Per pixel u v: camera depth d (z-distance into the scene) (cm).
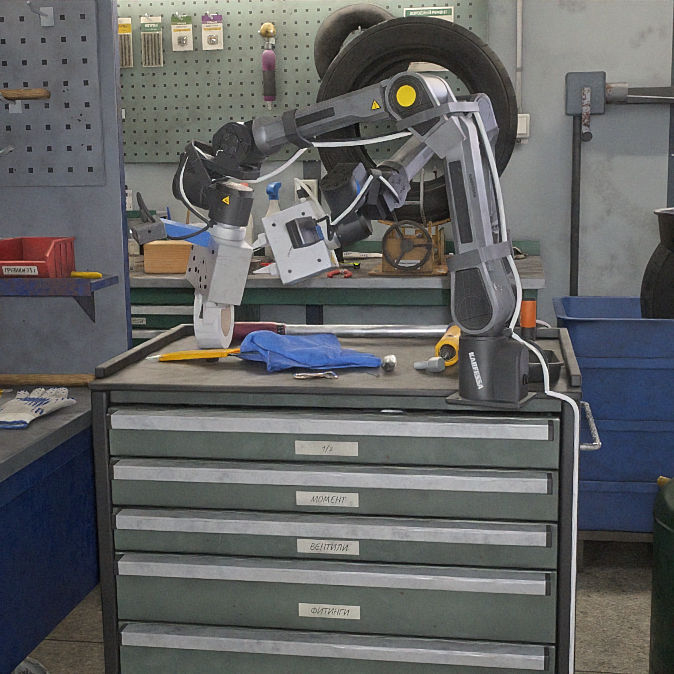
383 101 142.9
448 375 161.5
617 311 354.3
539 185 358.4
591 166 354.8
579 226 355.1
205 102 370.5
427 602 157.3
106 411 161.1
